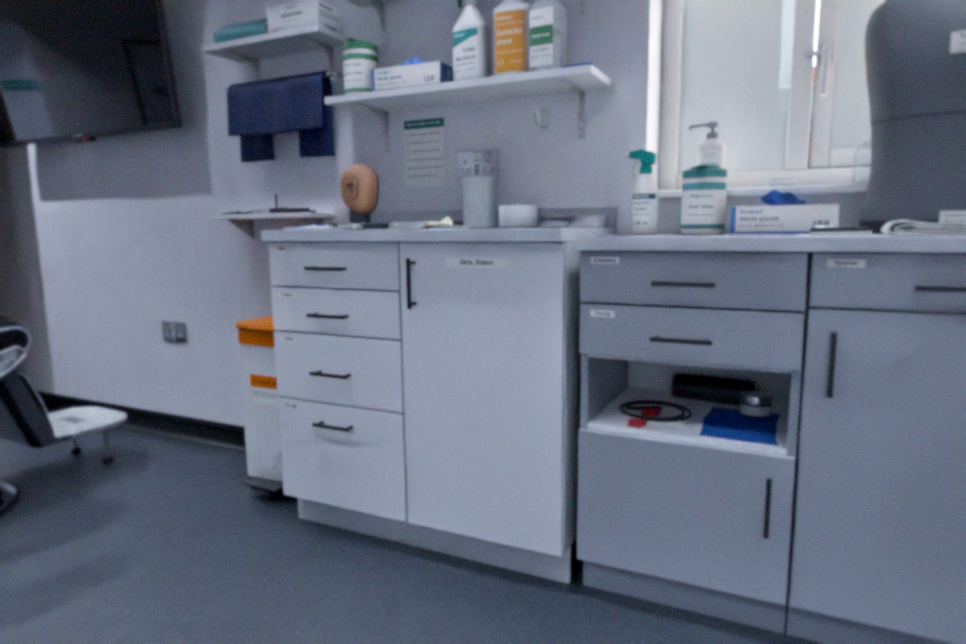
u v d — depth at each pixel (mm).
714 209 1588
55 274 3036
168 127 2397
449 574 1665
